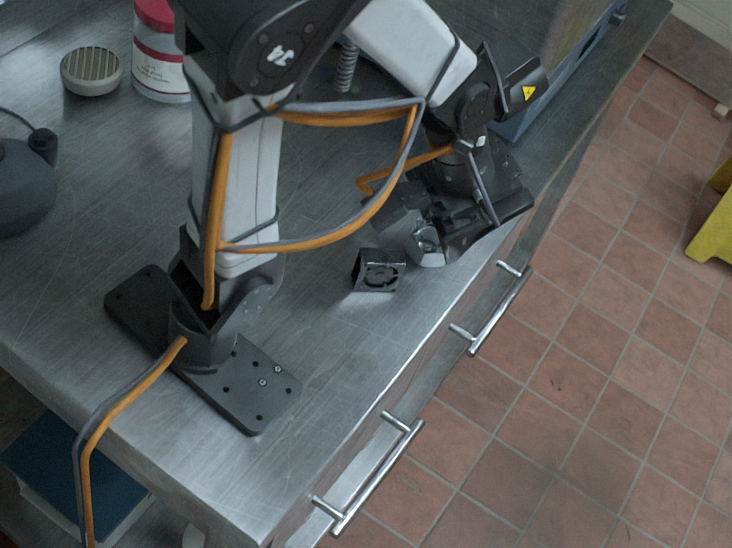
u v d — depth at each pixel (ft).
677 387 6.450
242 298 2.359
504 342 6.501
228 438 2.508
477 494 5.575
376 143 3.504
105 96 3.434
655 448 6.022
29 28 3.555
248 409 2.545
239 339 2.677
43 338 2.630
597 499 5.656
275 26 1.682
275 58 1.746
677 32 9.207
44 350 2.601
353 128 3.543
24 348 2.592
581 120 3.849
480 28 3.390
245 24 1.679
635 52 4.342
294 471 2.468
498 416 6.034
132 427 2.477
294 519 2.681
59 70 3.498
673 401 6.348
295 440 2.540
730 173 7.950
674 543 5.487
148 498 4.332
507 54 2.582
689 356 6.680
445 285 3.051
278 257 2.370
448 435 5.864
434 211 2.852
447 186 2.812
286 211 3.169
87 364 2.596
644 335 6.761
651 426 6.153
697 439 6.125
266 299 2.434
